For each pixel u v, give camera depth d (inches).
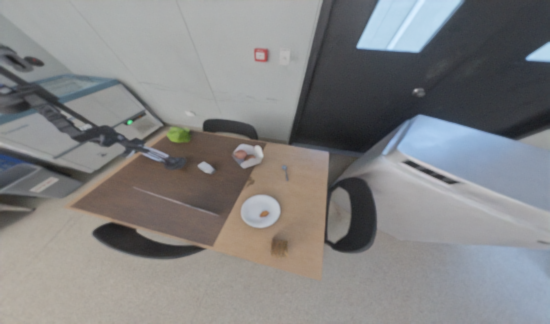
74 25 44.31
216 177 30.73
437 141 27.86
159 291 36.85
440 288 38.52
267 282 38.54
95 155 58.15
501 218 21.21
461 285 39.04
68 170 62.36
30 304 34.75
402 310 35.52
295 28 33.63
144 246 22.19
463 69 35.50
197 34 39.19
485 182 21.35
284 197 27.93
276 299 36.34
